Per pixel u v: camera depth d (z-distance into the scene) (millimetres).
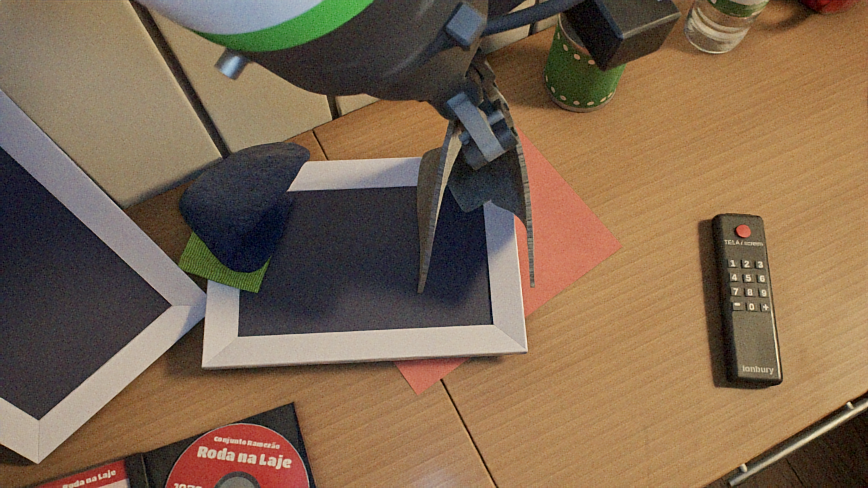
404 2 209
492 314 613
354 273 626
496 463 587
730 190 679
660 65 731
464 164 652
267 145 678
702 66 730
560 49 646
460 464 586
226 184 624
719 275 636
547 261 651
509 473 584
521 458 589
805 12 756
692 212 671
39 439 574
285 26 191
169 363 615
